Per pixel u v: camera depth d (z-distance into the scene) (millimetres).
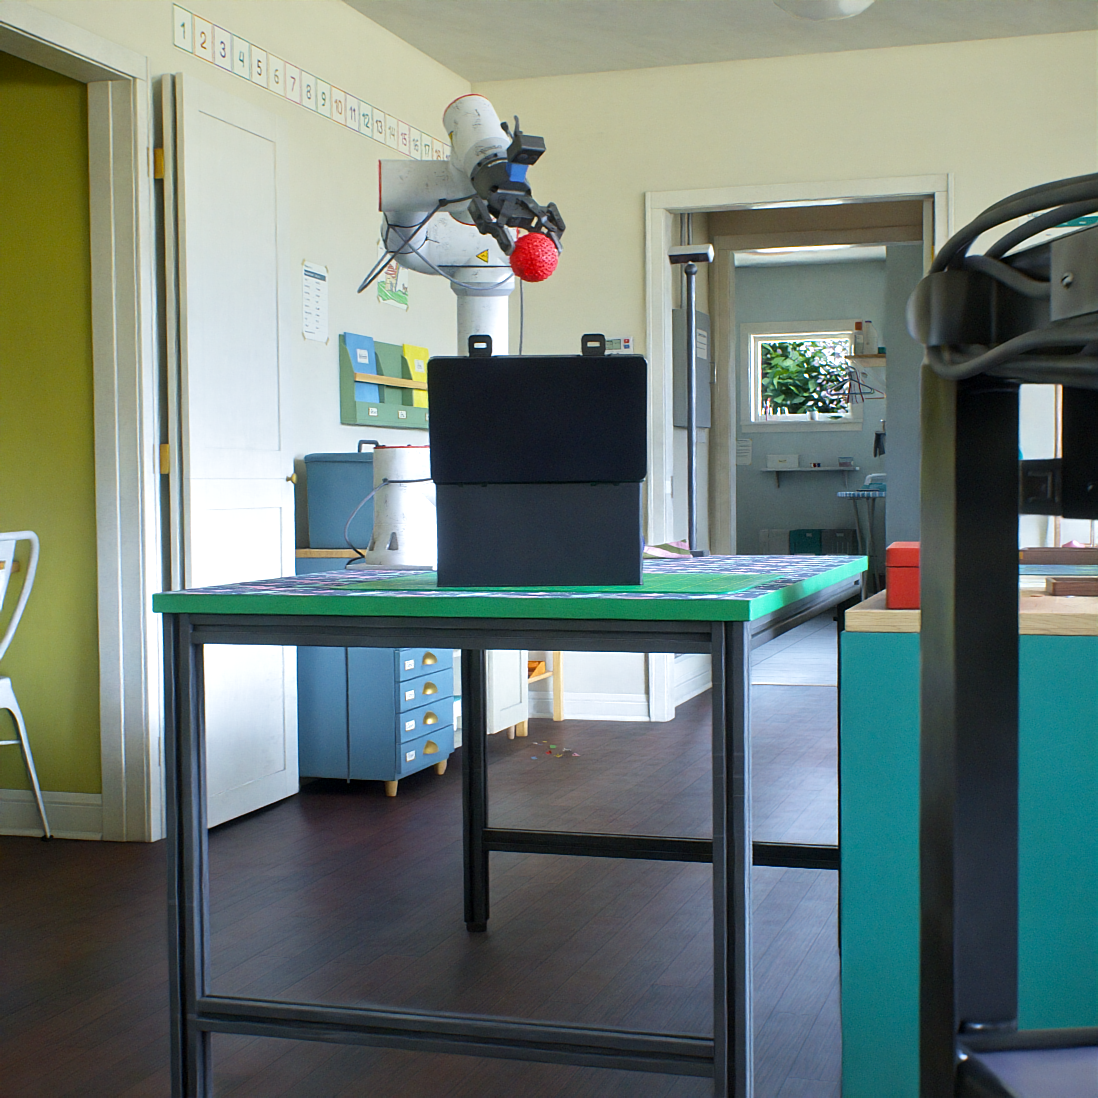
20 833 4729
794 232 7902
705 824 4791
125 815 4632
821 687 7946
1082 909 2272
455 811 5017
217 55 4979
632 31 6229
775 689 7886
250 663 4985
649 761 5883
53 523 4686
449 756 6033
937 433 828
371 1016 2376
